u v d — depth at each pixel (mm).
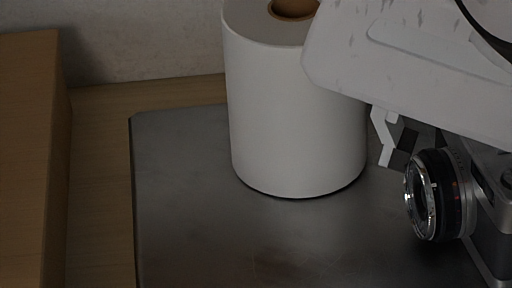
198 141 737
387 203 681
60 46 805
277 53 629
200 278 639
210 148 731
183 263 649
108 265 710
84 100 850
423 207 643
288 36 634
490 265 614
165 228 673
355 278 633
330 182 683
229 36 646
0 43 788
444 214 615
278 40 632
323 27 565
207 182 705
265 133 664
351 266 641
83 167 788
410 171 648
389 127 605
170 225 675
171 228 673
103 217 746
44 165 679
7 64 767
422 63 559
